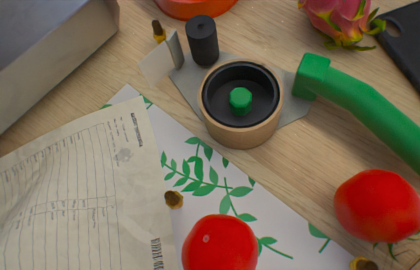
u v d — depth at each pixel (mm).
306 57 302
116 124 346
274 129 312
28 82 324
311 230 275
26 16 325
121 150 331
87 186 304
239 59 306
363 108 279
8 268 231
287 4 395
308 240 272
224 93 322
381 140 278
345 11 314
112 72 382
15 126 365
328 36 361
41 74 331
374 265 229
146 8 422
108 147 335
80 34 340
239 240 219
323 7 319
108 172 320
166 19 409
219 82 317
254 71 305
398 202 217
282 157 309
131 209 302
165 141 330
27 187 317
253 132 278
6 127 335
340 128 315
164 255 281
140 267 278
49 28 313
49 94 379
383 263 259
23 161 342
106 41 405
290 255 269
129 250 285
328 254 265
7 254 236
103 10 345
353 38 333
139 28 408
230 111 312
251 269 222
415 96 320
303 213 284
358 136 309
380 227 218
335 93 290
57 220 271
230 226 226
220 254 213
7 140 358
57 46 326
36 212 269
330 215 281
